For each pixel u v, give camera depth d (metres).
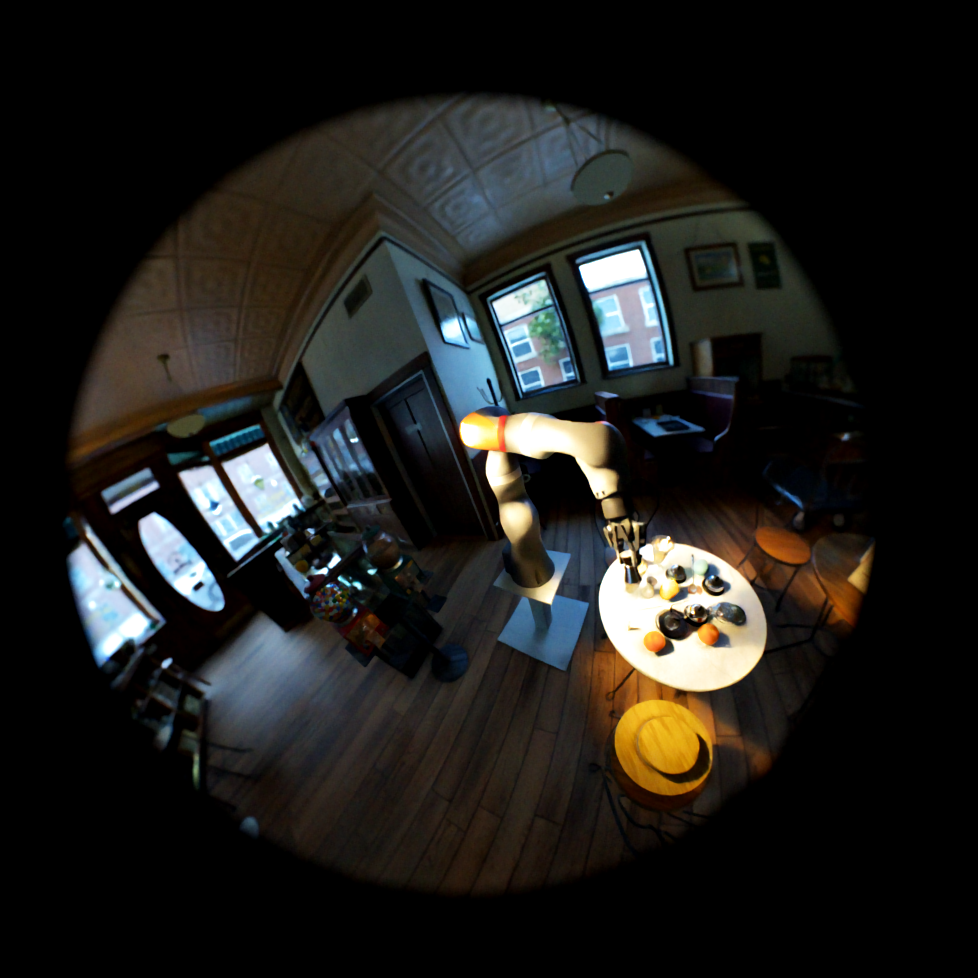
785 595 0.435
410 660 1.162
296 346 2.063
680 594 0.467
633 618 0.496
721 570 0.431
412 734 0.771
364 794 0.439
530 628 1.243
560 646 1.044
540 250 1.681
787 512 0.725
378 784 0.499
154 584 1.092
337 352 1.885
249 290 0.897
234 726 0.668
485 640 1.287
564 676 0.877
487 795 0.428
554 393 2.809
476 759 0.600
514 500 0.822
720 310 1.062
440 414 1.787
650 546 0.695
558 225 1.318
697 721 0.245
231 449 2.900
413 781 0.520
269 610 1.725
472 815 0.350
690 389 1.737
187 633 1.338
